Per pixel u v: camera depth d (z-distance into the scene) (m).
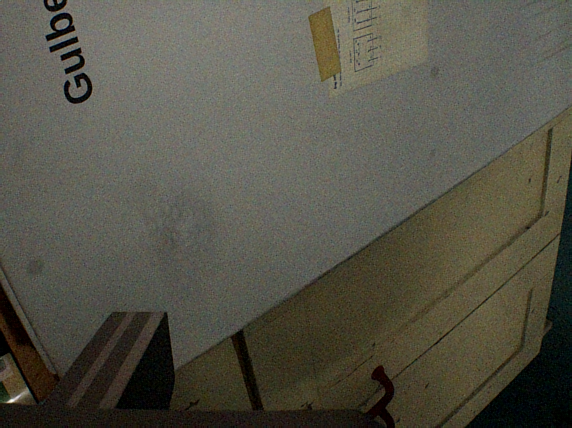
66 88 0.283
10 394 0.480
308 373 0.643
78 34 0.277
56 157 0.294
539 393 1.275
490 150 0.549
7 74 0.263
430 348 0.802
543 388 1.257
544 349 1.204
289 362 0.614
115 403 0.099
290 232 0.421
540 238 0.901
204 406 0.559
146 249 0.351
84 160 0.305
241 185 0.378
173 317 0.384
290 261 0.433
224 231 0.383
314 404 0.674
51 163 0.294
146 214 0.342
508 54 0.511
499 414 1.433
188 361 0.409
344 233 0.459
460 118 0.499
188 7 0.308
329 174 0.424
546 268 0.966
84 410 0.077
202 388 0.547
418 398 0.858
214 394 0.561
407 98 0.446
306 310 0.611
